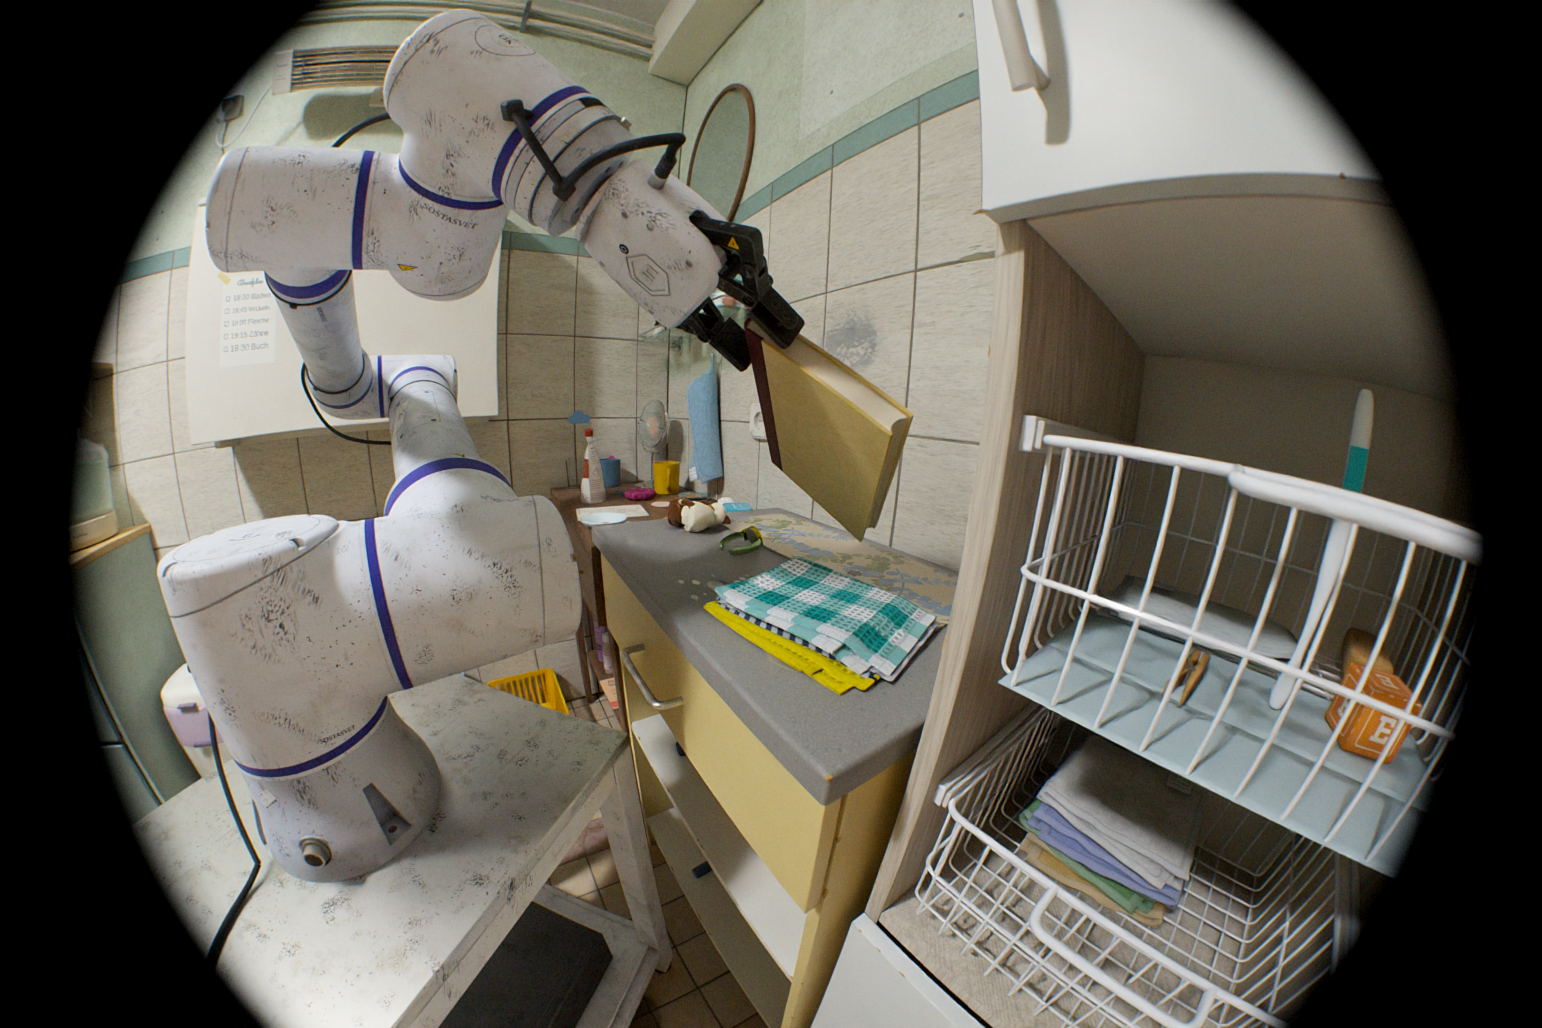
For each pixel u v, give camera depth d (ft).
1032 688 0.668
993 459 0.641
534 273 3.376
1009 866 1.091
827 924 1.045
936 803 0.851
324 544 0.766
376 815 0.857
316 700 0.719
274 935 0.453
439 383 1.908
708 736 1.287
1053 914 0.903
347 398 1.629
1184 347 0.904
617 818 1.529
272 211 0.474
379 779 0.865
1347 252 0.236
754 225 2.822
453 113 0.528
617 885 2.644
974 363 1.672
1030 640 0.938
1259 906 0.662
